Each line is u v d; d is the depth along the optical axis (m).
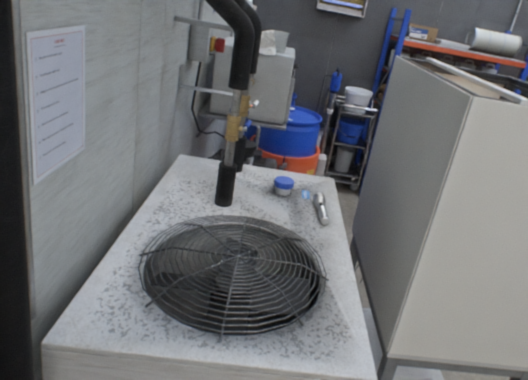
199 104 2.388
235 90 1.247
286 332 0.909
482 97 1.149
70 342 0.785
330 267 1.164
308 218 1.404
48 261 0.917
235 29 1.176
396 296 1.447
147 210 1.265
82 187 1.027
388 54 4.655
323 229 1.354
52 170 0.865
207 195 1.423
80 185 1.014
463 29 4.586
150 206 1.289
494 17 4.551
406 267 1.398
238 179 1.587
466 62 4.717
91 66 0.969
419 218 1.354
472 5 4.499
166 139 1.770
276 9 4.446
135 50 1.235
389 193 1.700
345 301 1.041
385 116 1.936
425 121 1.435
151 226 1.190
